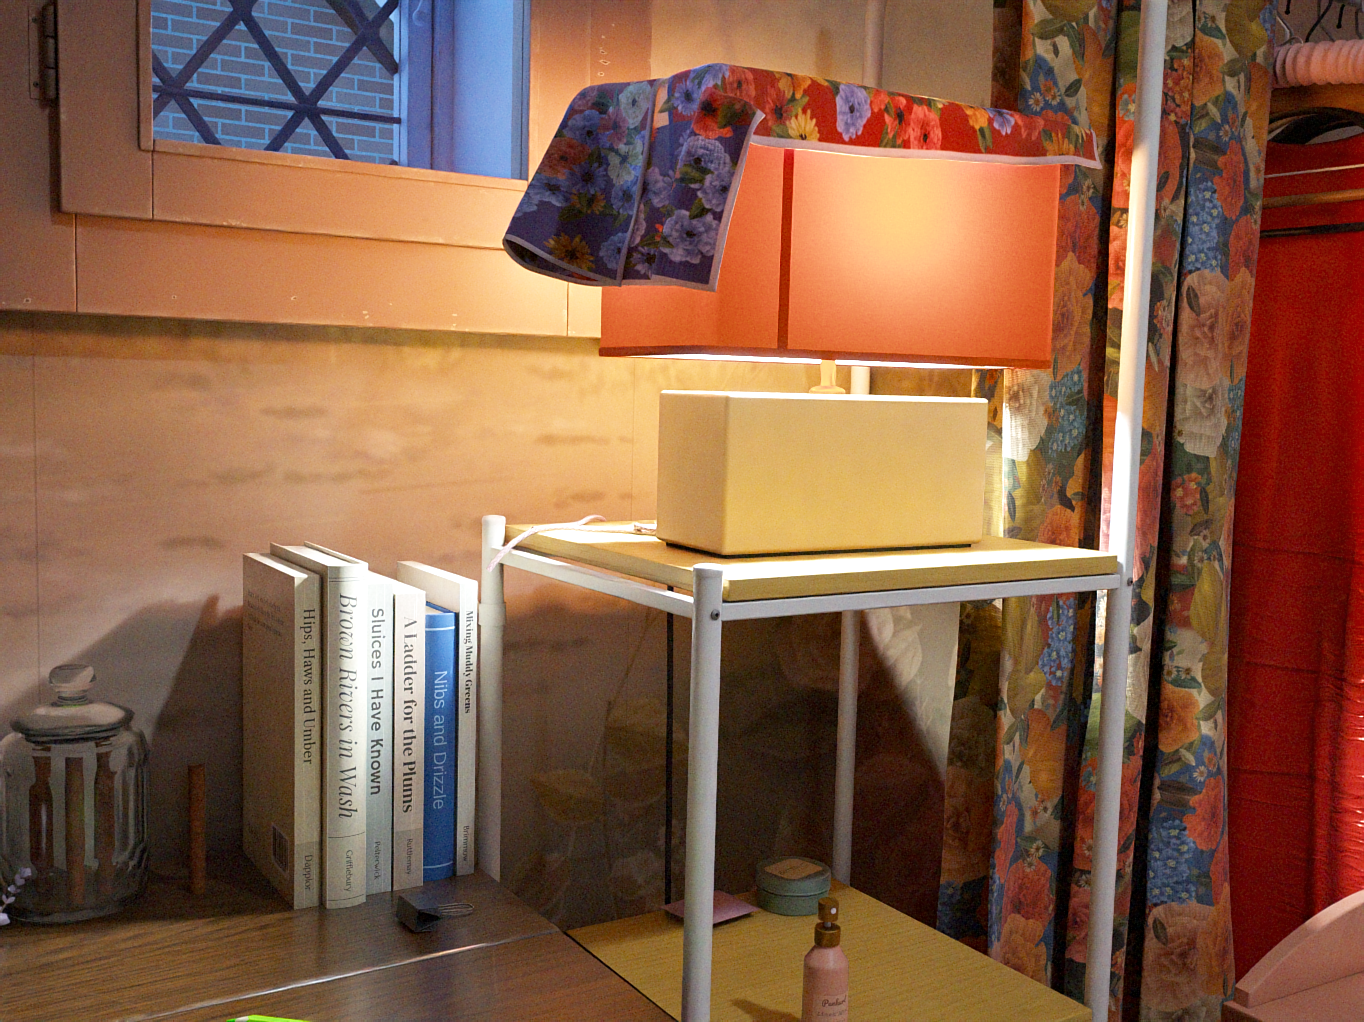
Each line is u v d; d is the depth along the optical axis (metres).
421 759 1.063
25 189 1.009
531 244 1.029
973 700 1.312
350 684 1.011
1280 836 1.540
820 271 0.983
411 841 1.065
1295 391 1.503
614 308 1.049
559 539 1.114
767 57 1.398
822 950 1.055
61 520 1.085
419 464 1.239
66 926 0.978
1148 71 1.076
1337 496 1.470
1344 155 1.454
